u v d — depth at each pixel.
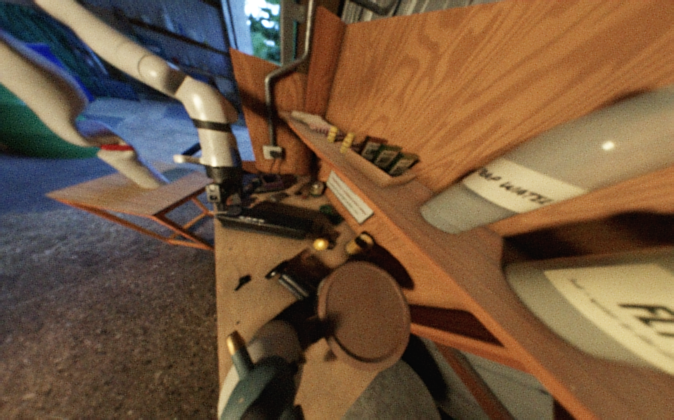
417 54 0.284
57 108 0.320
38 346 0.619
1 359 0.577
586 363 0.117
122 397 0.585
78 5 0.204
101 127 0.423
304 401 0.279
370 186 0.256
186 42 2.778
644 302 0.095
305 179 0.898
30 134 1.145
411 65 0.297
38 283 0.748
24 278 0.748
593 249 0.181
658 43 0.130
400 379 0.489
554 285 0.130
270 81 0.457
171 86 0.257
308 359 0.323
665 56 0.129
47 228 0.929
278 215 0.507
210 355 0.724
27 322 0.655
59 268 0.808
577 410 0.098
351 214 0.635
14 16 1.715
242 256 0.451
